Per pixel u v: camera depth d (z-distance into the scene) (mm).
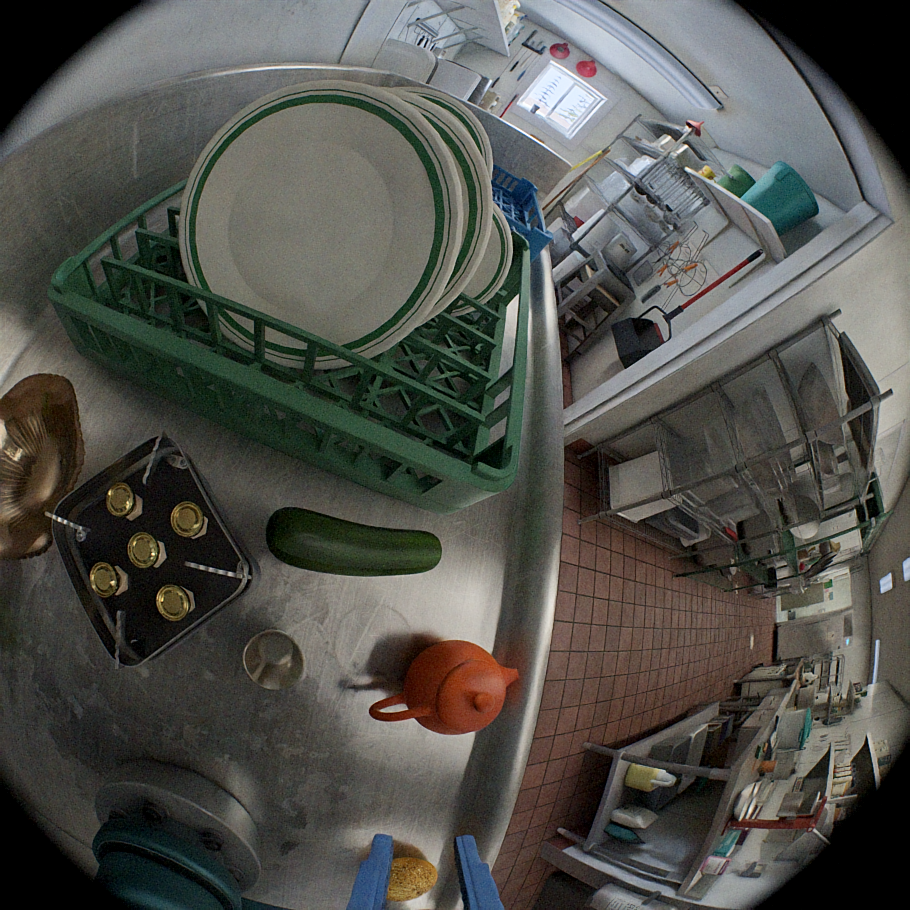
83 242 162
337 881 112
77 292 154
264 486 253
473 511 340
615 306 1727
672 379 1168
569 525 1626
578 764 1110
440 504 293
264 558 233
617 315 1769
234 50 133
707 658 1976
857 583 2303
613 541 1762
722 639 2222
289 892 82
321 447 246
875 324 373
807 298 553
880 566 1481
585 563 1588
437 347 284
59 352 169
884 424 638
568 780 1050
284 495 259
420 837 172
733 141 722
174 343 169
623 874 412
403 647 256
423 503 300
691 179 1032
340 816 160
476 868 68
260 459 259
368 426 219
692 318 1248
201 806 92
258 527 239
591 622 1472
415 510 311
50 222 92
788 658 3214
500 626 305
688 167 1012
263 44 161
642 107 1216
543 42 932
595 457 1868
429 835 176
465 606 297
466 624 290
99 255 203
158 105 113
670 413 1315
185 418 235
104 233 148
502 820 179
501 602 316
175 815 74
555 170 773
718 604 2338
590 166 1769
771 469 889
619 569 1708
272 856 107
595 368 1927
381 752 207
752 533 1522
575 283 2064
